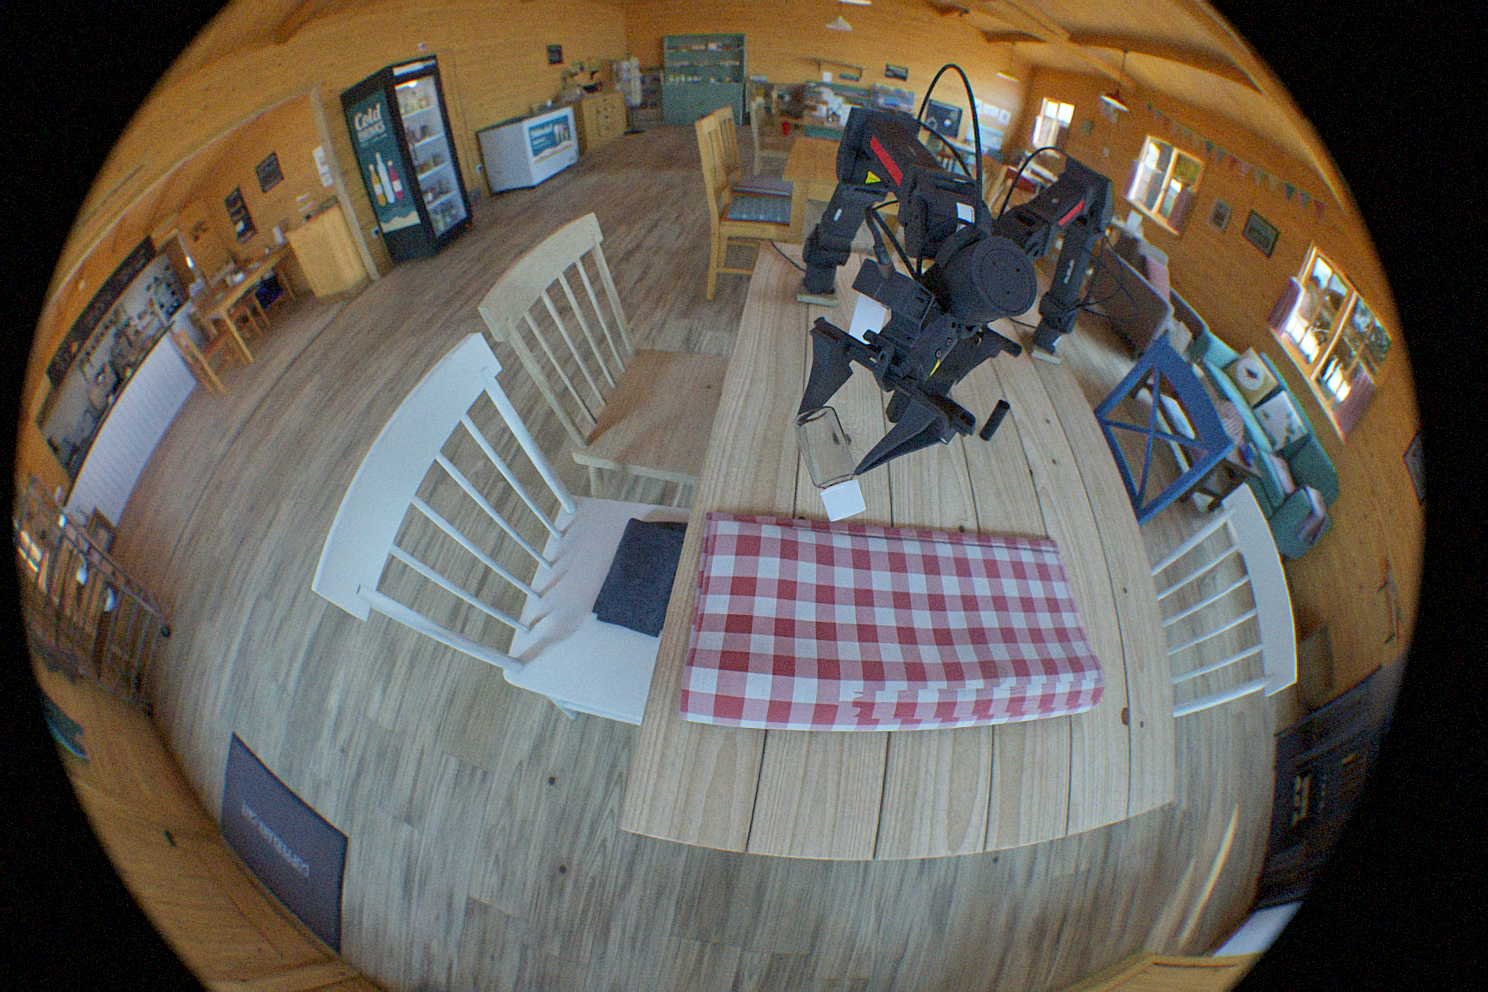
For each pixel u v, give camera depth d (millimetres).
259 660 1014
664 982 641
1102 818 293
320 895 572
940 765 365
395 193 2245
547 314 2112
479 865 793
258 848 573
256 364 2260
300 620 1136
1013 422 638
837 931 726
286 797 748
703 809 352
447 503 1439
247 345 2556
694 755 382
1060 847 762
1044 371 731
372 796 848
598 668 709
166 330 1647
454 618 1200
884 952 671
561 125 3633
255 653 1026
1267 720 710
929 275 317
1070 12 1115
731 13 4244
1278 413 1123
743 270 1975
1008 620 434
